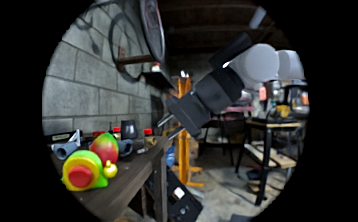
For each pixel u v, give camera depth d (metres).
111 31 0.890
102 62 0.827
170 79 3.214
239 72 0.220
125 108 1.135
